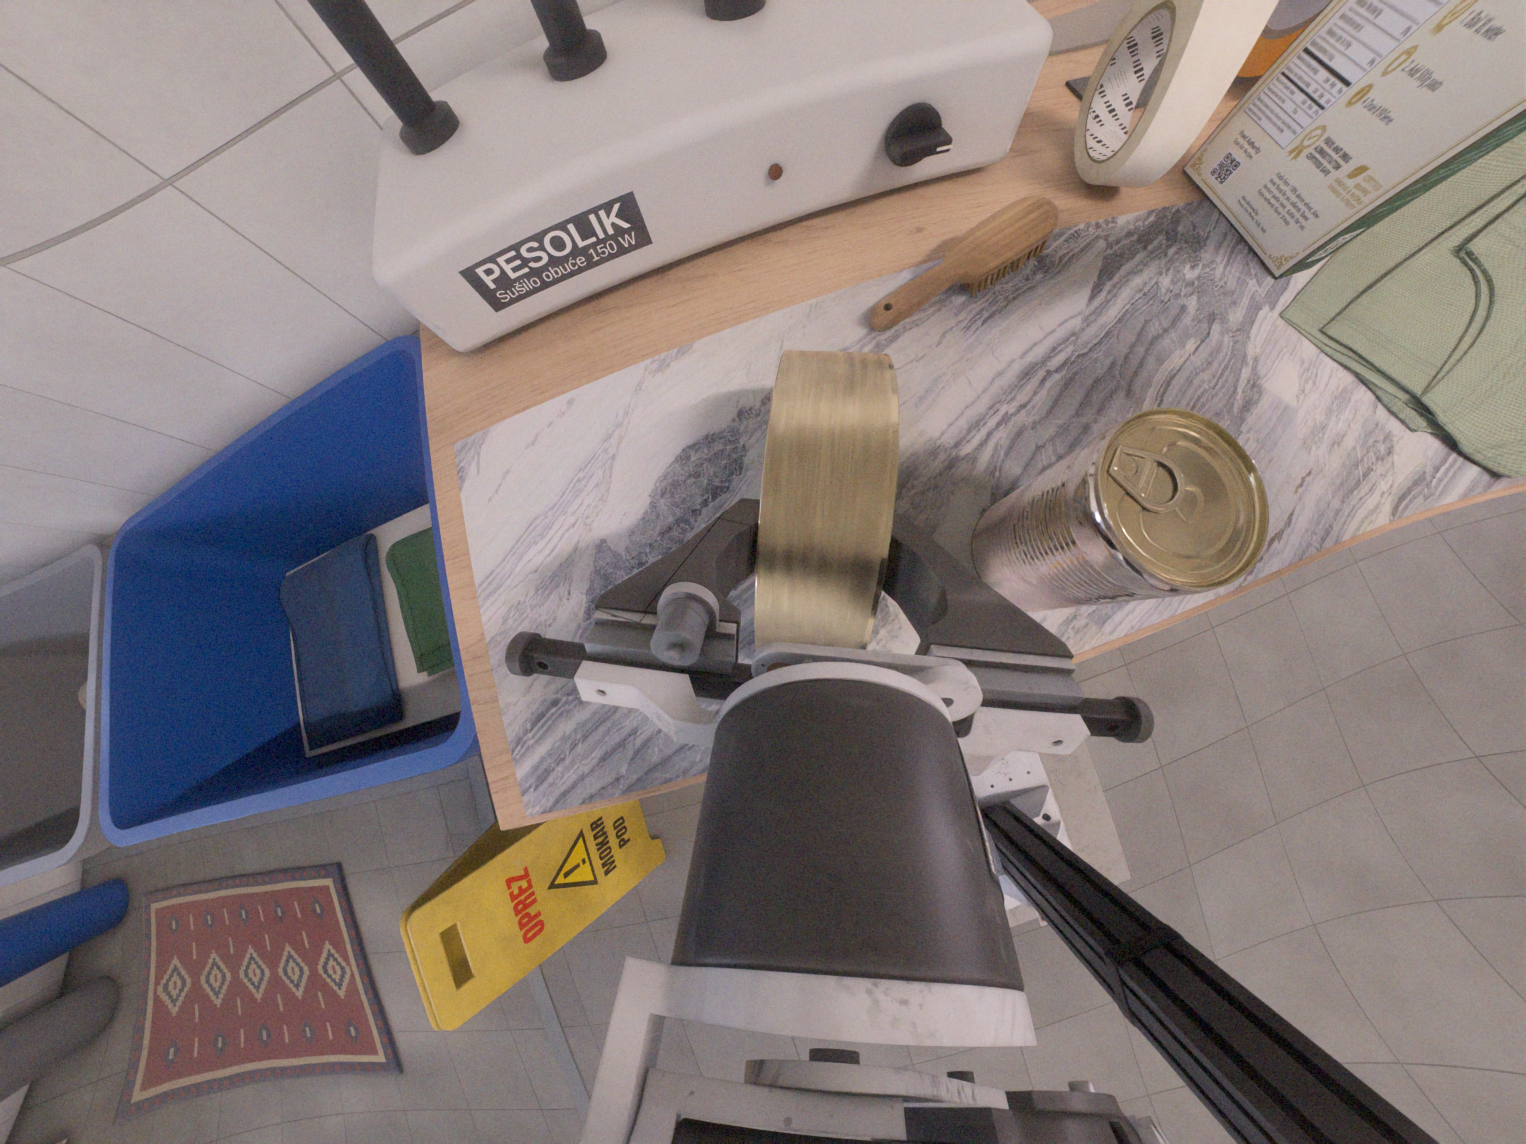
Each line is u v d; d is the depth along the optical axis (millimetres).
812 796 59
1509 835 773
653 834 1082
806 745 66
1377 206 184
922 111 212
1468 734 806
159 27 213
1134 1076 803
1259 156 214
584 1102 977
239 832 1286
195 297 339
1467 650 831
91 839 447
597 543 274
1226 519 126
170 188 265
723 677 103
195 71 226
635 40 222
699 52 210
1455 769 800
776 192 254
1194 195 253
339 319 441
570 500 282
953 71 196
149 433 447
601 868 873
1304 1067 172
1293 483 214
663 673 103
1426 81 169
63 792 727
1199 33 167
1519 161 218
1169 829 897
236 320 380
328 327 444
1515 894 759
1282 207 214
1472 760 798
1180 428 133
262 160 271
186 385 416
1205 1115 769
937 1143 63
